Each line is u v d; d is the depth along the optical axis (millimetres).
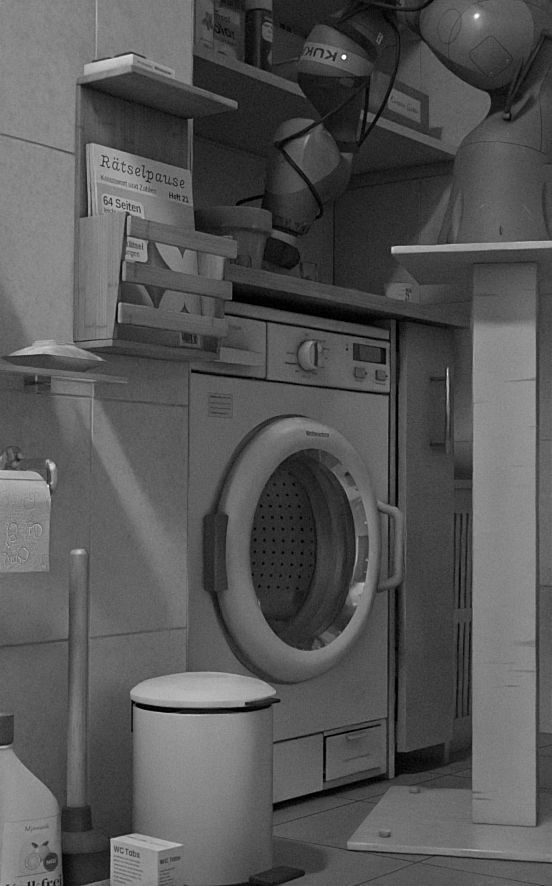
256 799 1890
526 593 2264
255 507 2303
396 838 2169
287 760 2435
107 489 2012
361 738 2605
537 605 2299
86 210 1971
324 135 2613
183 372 2145
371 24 2607
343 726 2570
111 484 2018
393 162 3437
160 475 2101
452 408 2857
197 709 2044
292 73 2952
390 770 2697
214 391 2292
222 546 2255
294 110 2983
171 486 2120
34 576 1899
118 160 1998
